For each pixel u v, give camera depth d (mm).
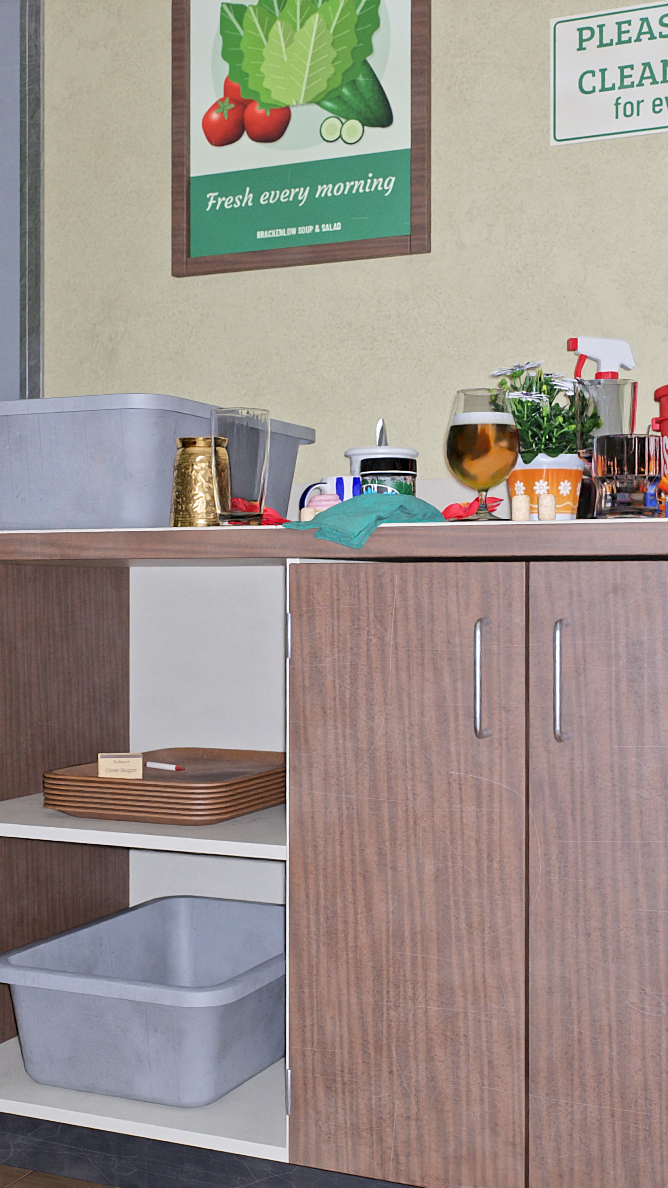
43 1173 2090
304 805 1837
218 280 2593
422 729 1773
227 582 2558
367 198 2471
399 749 1785
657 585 1657
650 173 2282
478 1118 1744
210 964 2497
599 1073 1684
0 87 2831
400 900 1784
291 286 2534
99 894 2551
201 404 2038
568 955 1699
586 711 1690
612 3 2306
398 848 1785
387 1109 1791
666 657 1653
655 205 2279
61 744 2448
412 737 1778
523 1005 1721
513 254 2372
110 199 2684
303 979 1837
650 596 1660
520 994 1723
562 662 1702
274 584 2521
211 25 2593
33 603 2378
